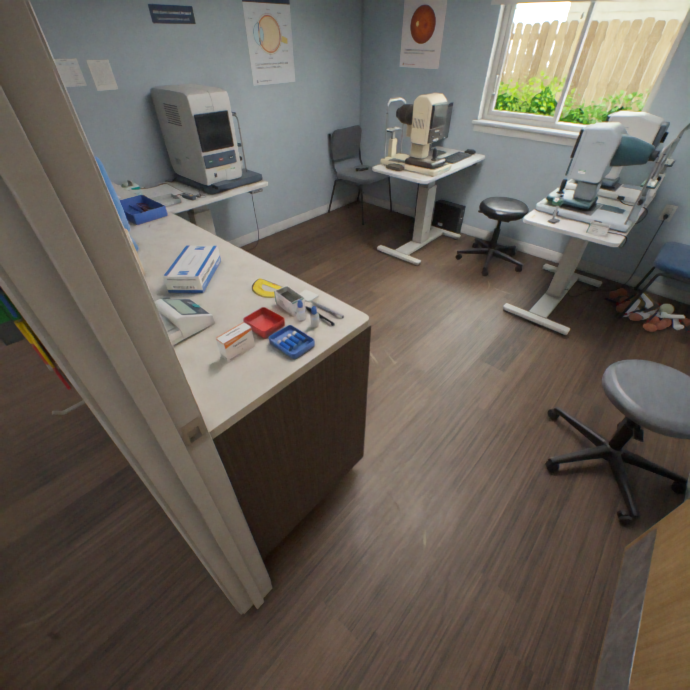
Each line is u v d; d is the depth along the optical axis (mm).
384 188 4150
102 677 1159
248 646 1220
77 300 425
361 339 1148
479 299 2818
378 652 1210
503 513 1570
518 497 1617
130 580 1364
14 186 342
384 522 1531
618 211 2131
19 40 313
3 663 1184
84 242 415
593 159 1979
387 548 1454
